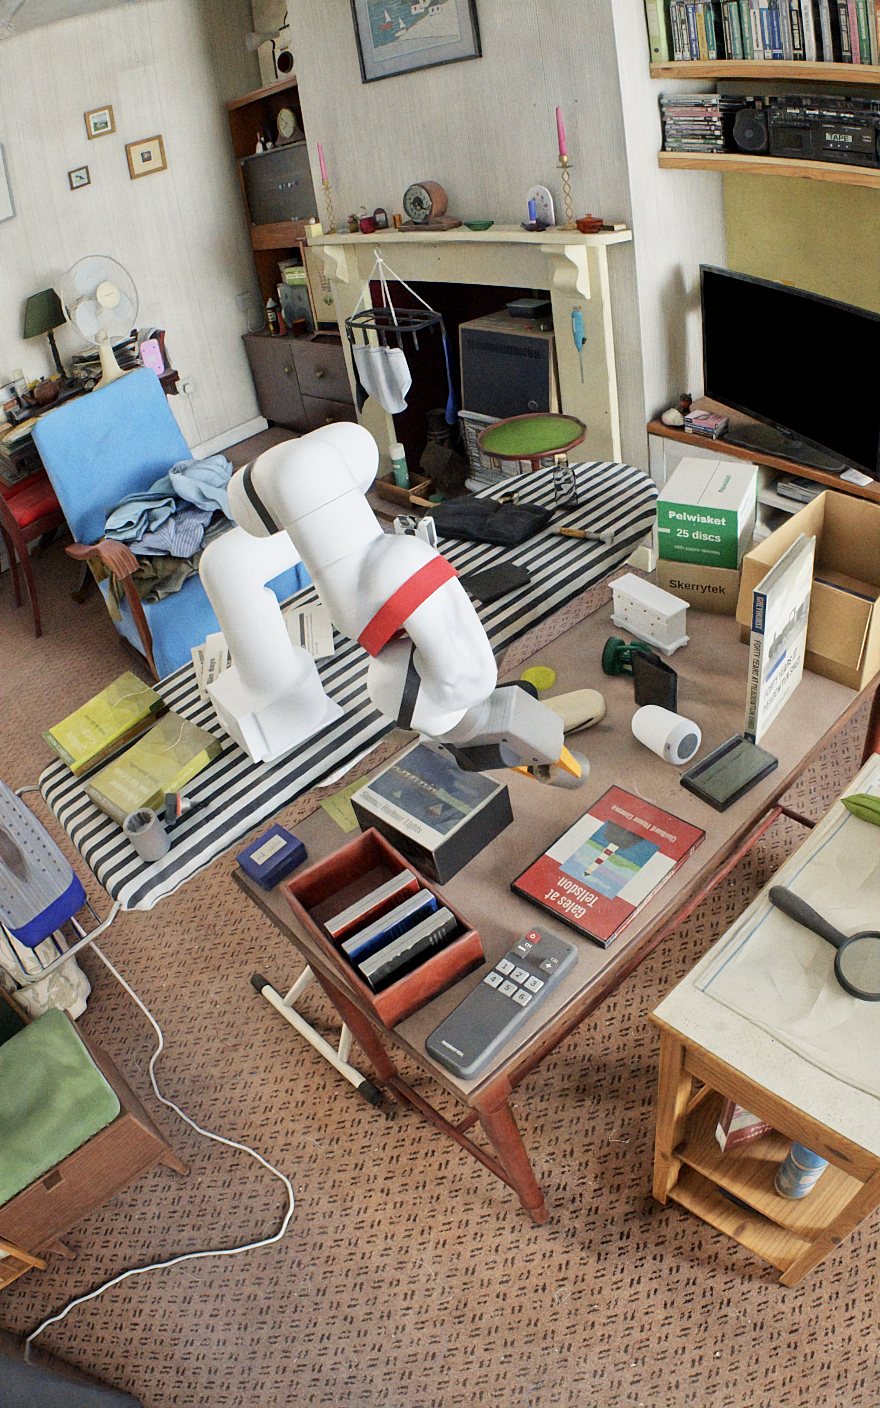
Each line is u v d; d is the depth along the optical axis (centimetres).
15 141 244.9
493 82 194.8
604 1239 123.3
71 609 305.0
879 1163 65.5
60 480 239.2
